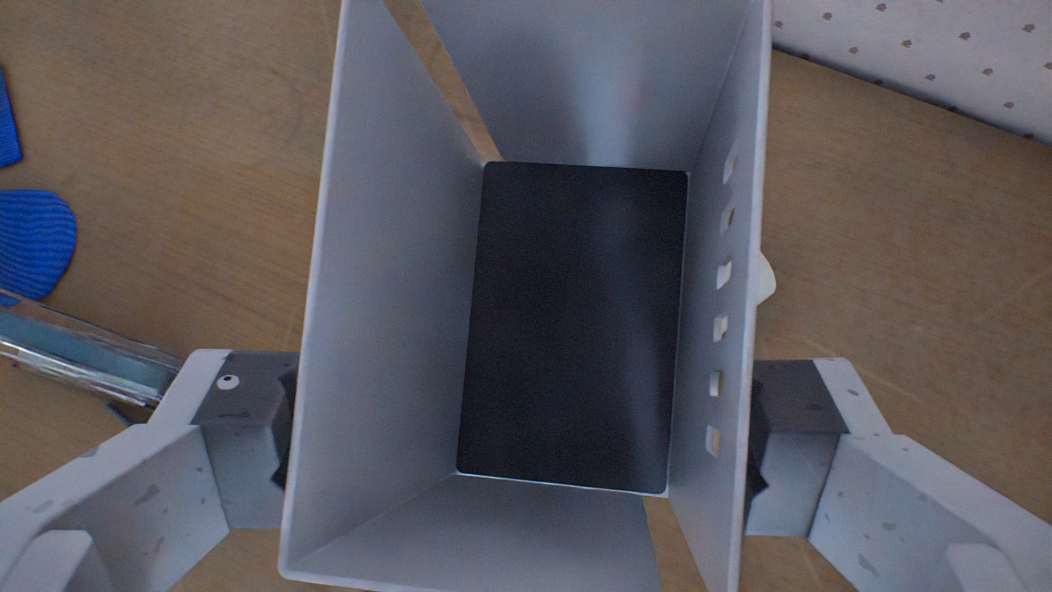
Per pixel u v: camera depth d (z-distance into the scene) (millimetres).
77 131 463
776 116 465
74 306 427
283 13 490
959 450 400
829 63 485
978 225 441
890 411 407
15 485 395
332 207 97
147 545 87
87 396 410
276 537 387
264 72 475
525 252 185
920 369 414
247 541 386
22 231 437
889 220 442
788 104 467
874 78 481
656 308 180
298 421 92
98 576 74
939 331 421
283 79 474
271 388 95
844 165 454
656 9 106
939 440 402
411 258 134
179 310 426
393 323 127
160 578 90
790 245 437
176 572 92
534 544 116
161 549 89
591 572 102
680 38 114
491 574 97
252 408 91
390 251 122
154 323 423
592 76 132
